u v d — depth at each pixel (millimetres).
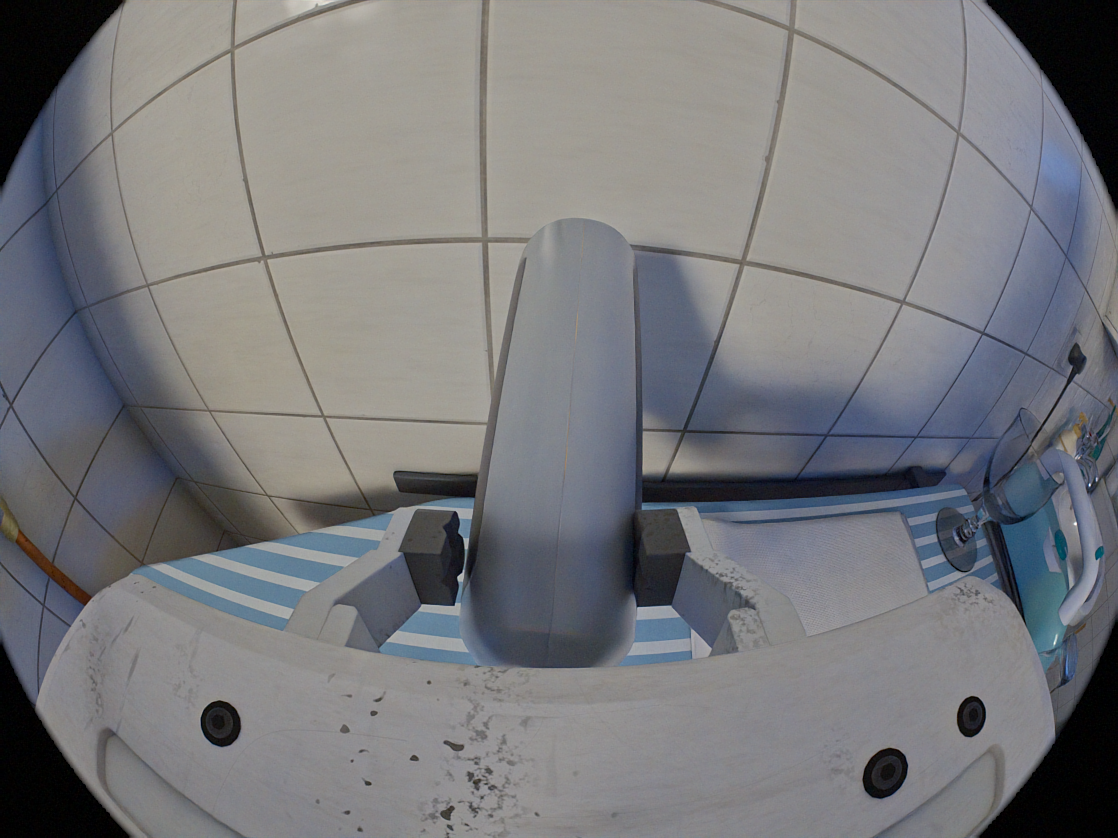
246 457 368
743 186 186
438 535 86
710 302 242
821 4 92
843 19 95
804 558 266
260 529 500
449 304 246
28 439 131
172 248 190
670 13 120
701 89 149
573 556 84
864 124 142
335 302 241
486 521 94
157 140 126
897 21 77
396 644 220
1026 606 172
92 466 246
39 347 144
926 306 224
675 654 225
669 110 160
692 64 140
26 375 125
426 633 228
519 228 211
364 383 293
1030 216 128
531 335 112
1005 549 238
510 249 220
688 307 246
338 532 270
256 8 87
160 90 98
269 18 96
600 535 88
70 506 197
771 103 148
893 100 123
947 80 91
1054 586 136
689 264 224
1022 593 187
